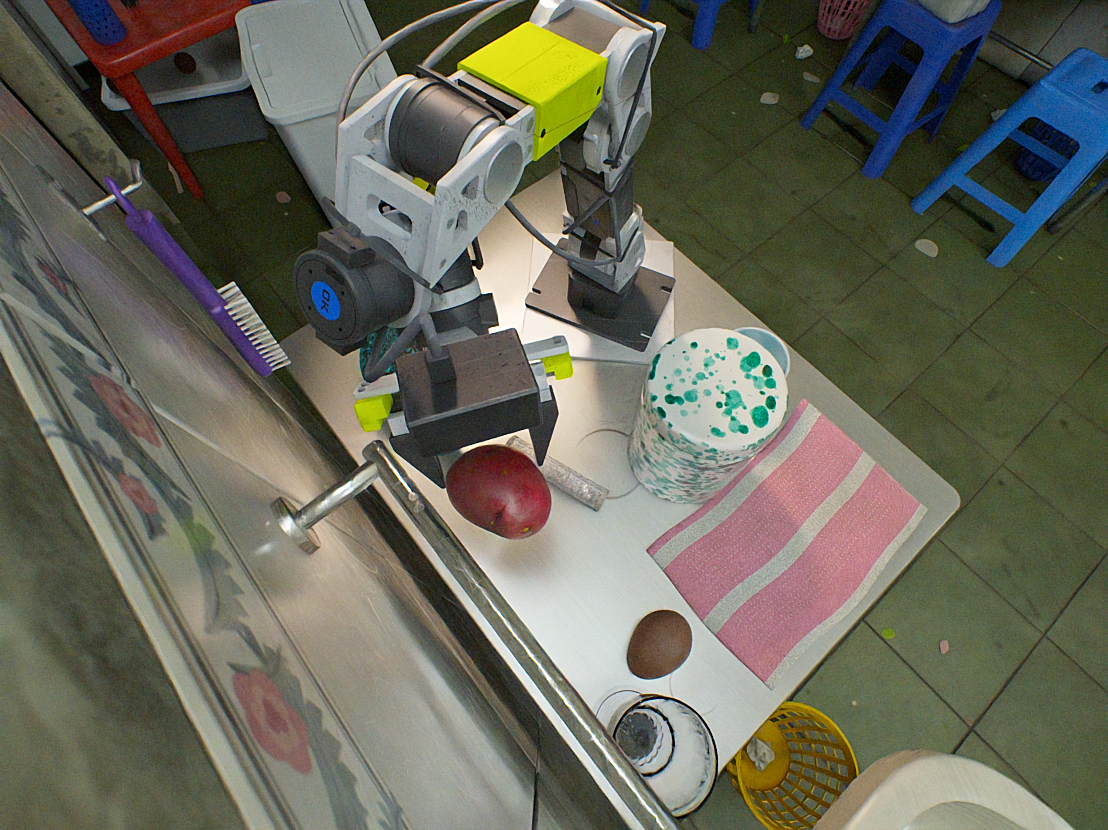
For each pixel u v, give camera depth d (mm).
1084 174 1490
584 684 606
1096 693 1276
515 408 280
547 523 676
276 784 122
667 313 786
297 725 149
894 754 554
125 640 113
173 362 331
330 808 135
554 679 276
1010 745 1233
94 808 82
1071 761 1222
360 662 253
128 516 145
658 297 786
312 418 1061
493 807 286
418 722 271
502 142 316
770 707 599
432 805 210
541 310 778
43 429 142
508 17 2225
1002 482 1474
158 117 1604
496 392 274
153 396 249
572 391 746
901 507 682
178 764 104
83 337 209
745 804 1186
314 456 661
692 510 684
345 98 410
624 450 714
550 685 275
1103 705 1266
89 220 385
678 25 2215
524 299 804
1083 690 1278
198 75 1778
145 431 200
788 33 2202
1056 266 1759
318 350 768
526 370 281
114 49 1453
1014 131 1776
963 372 1605
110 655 106
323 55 1272
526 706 904
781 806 1185
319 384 747
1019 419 1548
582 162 485
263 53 1276
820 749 1227
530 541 667
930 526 678
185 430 258
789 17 2242
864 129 1993
